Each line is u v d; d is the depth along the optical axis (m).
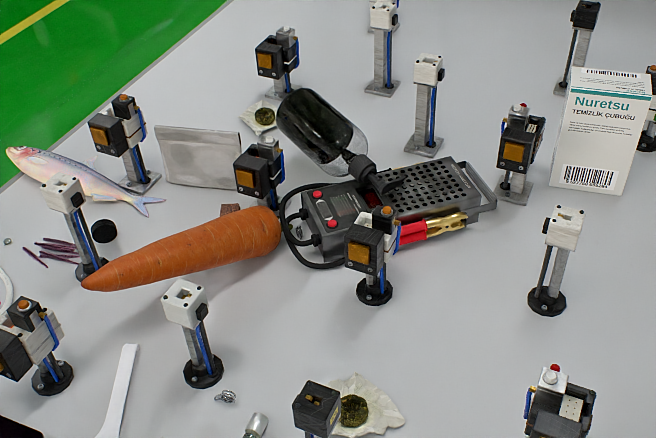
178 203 0.931
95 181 0.940
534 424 0.565
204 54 1.218
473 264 0.828
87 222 0.911
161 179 0.970
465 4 1.315
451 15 1.285
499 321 0.764
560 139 0.873
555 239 0.700
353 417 0.668
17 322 0.651
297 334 0.763
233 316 0.785
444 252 0.844
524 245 0.847
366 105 1.082
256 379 0.722
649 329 0.748
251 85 1.138
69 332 0.778
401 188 0.866
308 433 0.598
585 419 0.580
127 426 0.689
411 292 0.800
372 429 0.669
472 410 0.686
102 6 3.370
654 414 0.674
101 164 1.000
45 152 0.971
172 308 0.644
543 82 1.108
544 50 1.180
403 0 1.338
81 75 2.905
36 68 2.963
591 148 0.869
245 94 1.119
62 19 3.287
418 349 0.742
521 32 1.228
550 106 1.059
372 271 0.721
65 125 2.641
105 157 1.012
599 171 0.888
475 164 0.965
